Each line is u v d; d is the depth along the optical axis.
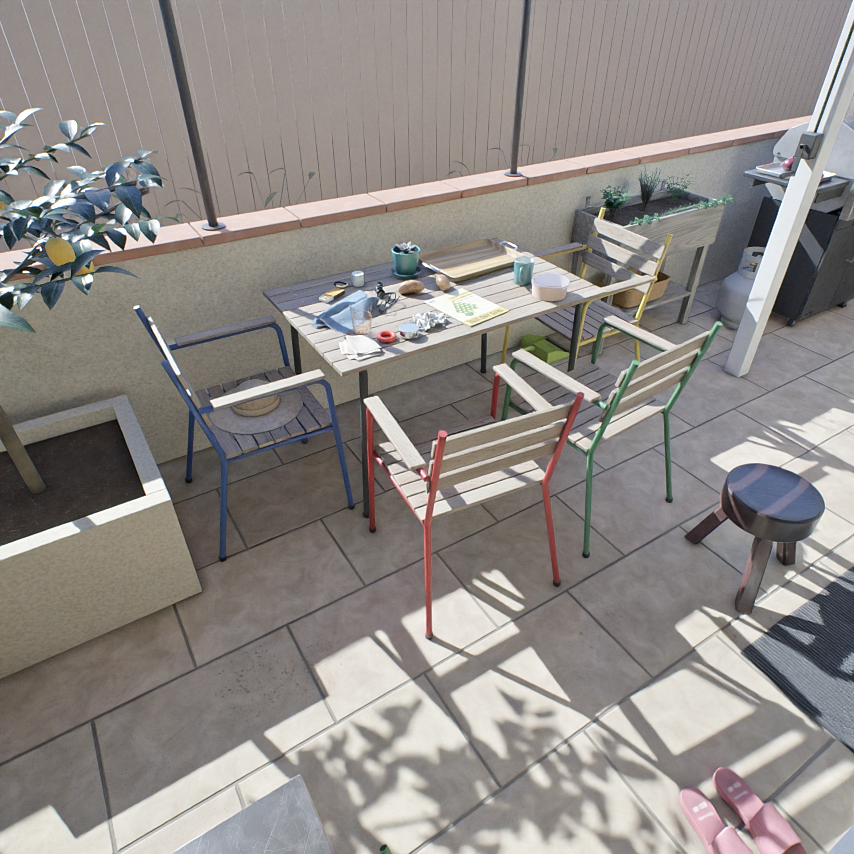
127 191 1.418
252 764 1.708
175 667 1.942
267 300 2.616
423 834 1.574
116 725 1.795
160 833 1.574
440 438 1.553
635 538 2.395
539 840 1.566
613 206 3.253
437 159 5.624
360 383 2.108
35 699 1.858
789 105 7.997
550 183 3.132
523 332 3.597
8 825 1.591
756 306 3.128
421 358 3.265
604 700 1.864
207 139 4.521
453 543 2.366
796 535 1.968
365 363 2.032
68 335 2.263
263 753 1.732
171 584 2.083
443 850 1.546
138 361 2.451
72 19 3.796
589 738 1.772
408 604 2.137
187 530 2.412
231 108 4.503
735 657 1.985
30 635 1.887
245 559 2.296
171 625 2.065
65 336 2.259
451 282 2.566
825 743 1.770
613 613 2.115
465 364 3.446
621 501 2.562
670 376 2.171
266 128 4.700
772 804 1.567
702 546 2.365
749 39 7.002
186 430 2.724
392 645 2.008
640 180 3.354
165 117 4.311
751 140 3.813
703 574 2.256
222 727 1.790
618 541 2.382
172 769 1.698
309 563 2.282
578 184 3.239
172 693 1.873
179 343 2.267
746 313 3.187
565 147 6.361
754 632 2.061
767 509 1.991
